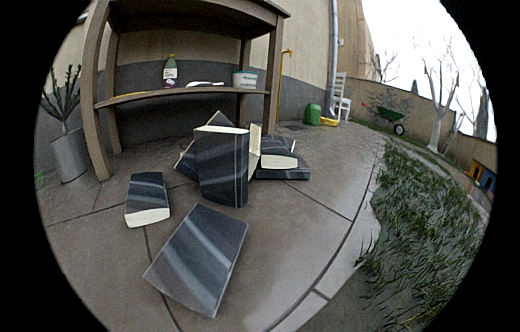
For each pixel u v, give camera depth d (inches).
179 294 3.63
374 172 20.84
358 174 19.84
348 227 10.32
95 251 3.30
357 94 172.64
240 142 9.89
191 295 3.85
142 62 18.07
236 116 40.15
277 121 56.59
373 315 2.70
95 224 5.23
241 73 27.15
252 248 8.60
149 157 19.16
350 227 10.29
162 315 2.64
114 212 7.65
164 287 3.60
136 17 9.54
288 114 59.84
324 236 9.66
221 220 8.83
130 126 21.81
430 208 9.67
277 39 23.23
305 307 4.59
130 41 13.10
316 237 9.62
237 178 11.04
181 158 11.39
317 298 5.04
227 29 25.63
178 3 11.94
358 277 5.72
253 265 7.35
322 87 72.81
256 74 28.84
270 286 6.01
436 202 10.31
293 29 42.31
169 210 10.42
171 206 10.93
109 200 8.55
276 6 17.68
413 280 3.35
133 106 20.84
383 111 96.05
